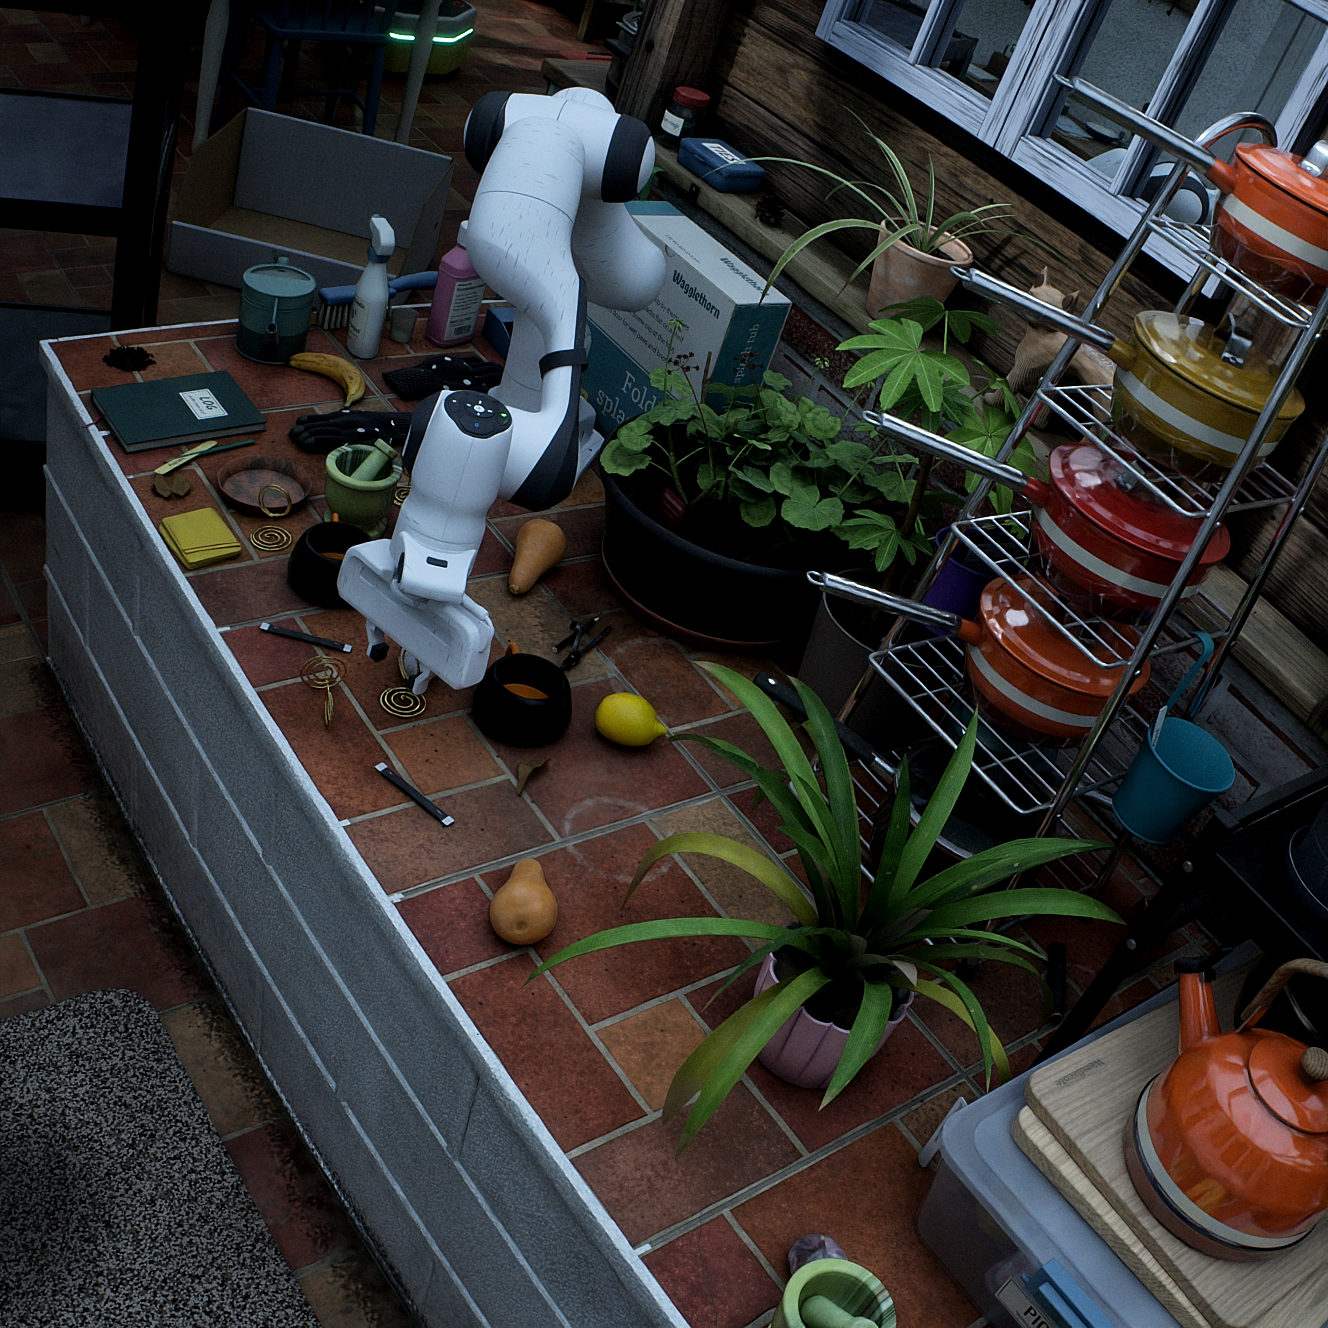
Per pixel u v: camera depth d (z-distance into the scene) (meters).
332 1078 1.709
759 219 2.077
